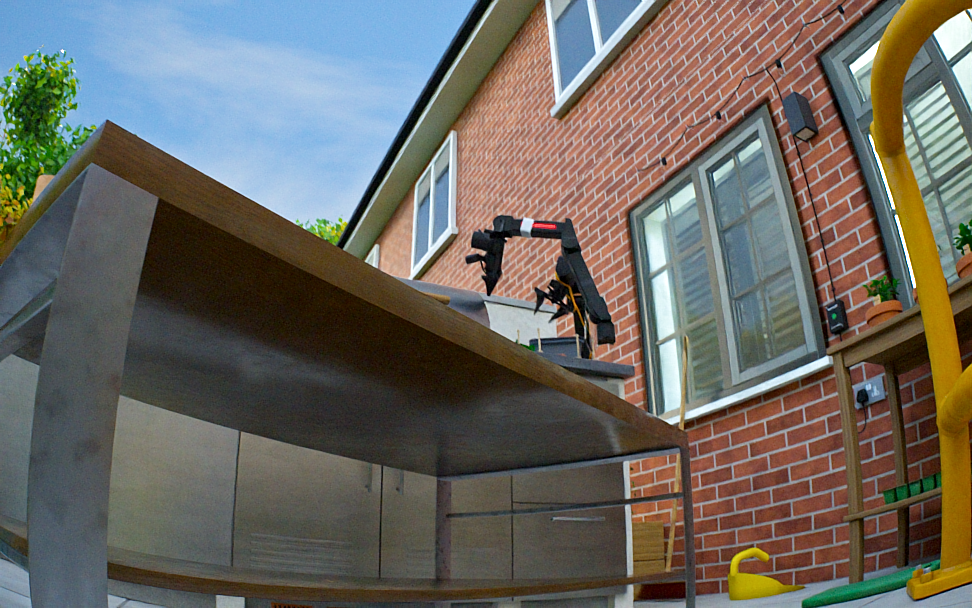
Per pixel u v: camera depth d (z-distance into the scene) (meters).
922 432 1.831
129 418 1.607
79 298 0.349
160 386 0.862
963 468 0.920
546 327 3.072
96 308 0.358
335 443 1.175
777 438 2.524
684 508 1.168
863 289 2.234
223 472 1.667
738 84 3.098
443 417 0.969
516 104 5.770
